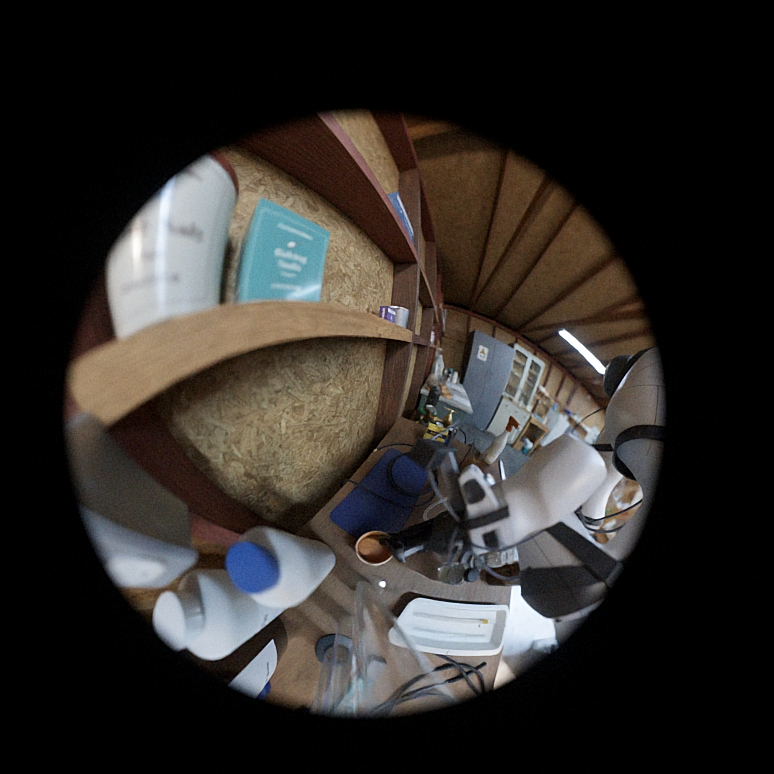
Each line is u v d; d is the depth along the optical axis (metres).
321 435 0.314
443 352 2.324
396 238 0.110
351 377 0.336
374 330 0.185
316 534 0.190
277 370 0.162
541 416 0.926
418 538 0.118
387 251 0.175
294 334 0.088
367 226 0.078
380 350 0.412
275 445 0.201
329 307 0.101
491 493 0.074
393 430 0.519
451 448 0.168
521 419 1.261
